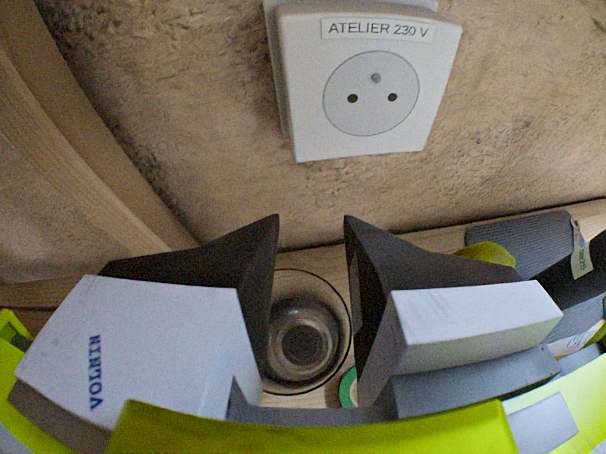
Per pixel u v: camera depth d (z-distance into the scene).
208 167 0.202
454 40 0.079
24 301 0.264
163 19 0.086
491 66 0.135
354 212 0.281
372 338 0.050
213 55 0.110
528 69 0.129
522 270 0.274
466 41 0.109
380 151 0.142
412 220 0.310
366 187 0.257
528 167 0.238
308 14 0.072
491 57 0.125
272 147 0.181
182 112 0.149
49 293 0.272
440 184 0.266
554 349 0.138
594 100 0.135
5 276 0.313
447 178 0.261
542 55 0.113
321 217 0.281
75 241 0.249
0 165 0.123
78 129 0.094
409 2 0.087
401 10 0.078
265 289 0.070
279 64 0.117
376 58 0.090
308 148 0.134
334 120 0.119
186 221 0.267
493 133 0.195
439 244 0.308
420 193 0.271
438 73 0.096
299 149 0.134
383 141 0.135
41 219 0.203
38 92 0.061
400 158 0.208
